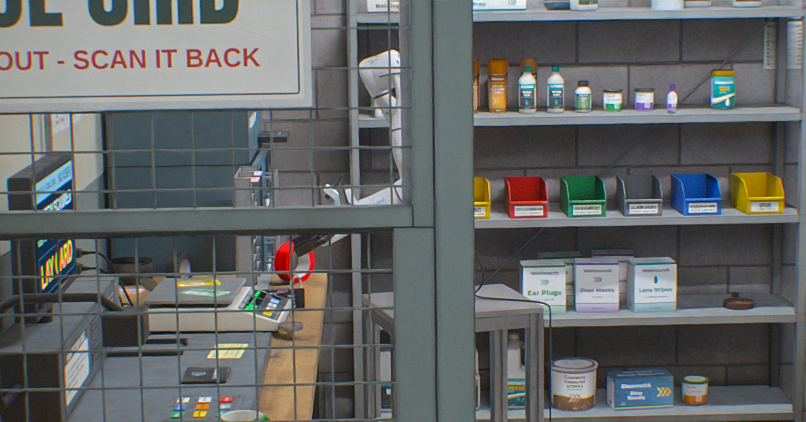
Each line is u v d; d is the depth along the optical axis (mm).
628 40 6223
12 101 2009
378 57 4063
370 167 6276
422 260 2075
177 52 2006
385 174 6279
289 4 2000
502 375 4567
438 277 2066
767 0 6215
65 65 2004
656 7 5906
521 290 6067
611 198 6323
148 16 1997
